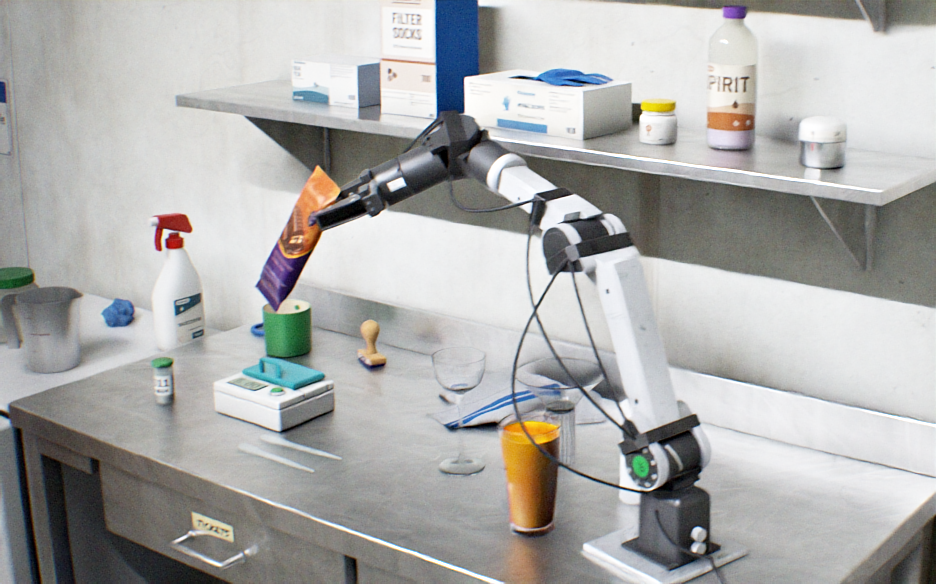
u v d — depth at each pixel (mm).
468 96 2102
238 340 2525
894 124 1945
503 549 1759
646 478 1696
